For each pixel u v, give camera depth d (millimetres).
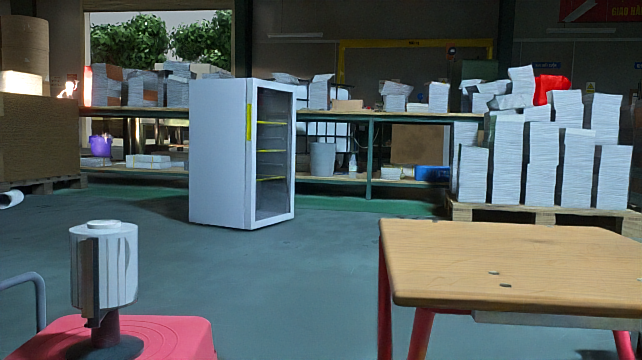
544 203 3175
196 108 2908
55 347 695
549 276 450
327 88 4714
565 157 3127
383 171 4339
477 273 454
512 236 627
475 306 395
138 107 4599
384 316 655
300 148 5970
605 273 466
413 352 488
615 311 387
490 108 3562
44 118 4071
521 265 486
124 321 795
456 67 8042
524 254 532
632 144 3479
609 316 389
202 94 2881
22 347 692
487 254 528
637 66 10769
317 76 4688
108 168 4743
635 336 1217
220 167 2860
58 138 4234
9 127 3729
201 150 2914
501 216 3620
